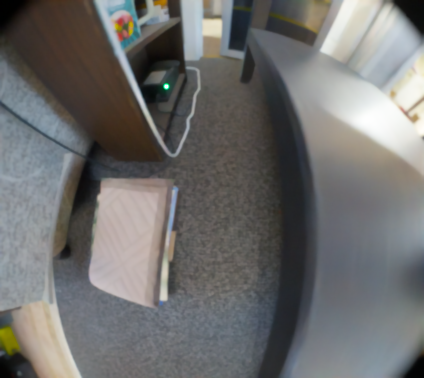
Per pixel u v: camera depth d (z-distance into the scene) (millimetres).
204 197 332
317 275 74
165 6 146
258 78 490
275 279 279
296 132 121
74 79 101
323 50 473
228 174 350
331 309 64
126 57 117
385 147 117
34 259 111
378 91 221
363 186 94
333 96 136
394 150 119
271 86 172
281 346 78
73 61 77
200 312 257
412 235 75
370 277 68
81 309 233
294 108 119
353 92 157
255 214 323
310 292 75
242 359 213
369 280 67
